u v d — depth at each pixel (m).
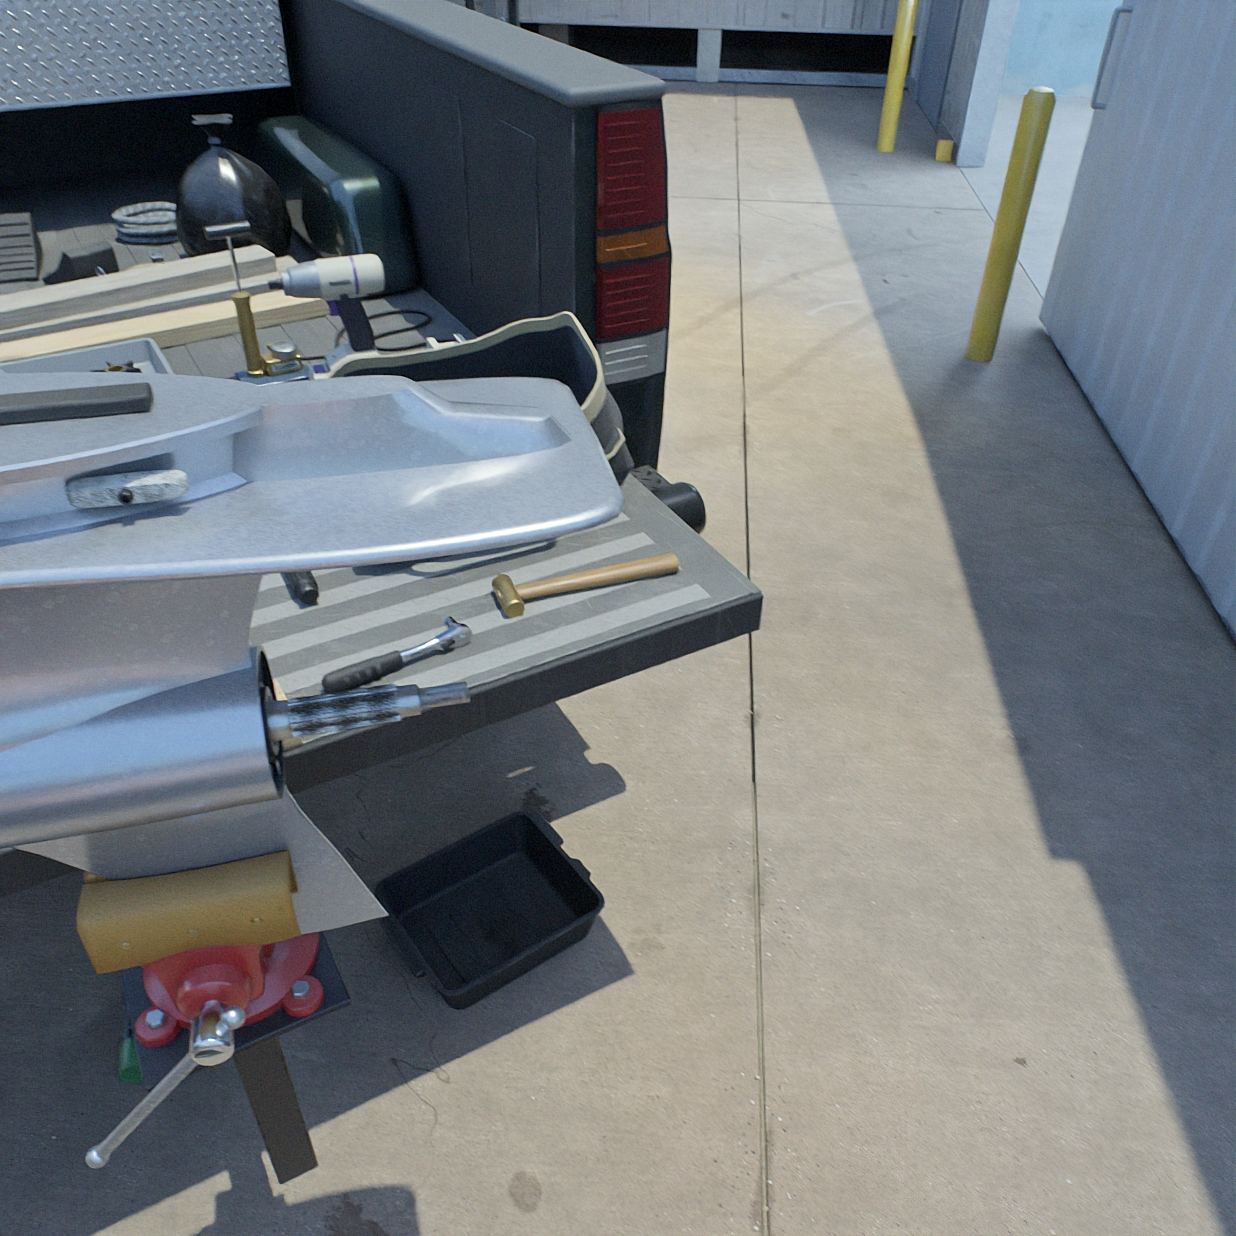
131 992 1.087
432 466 0.760
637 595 1.507
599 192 1.706
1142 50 3.704
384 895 2.099
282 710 0.880
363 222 2.317
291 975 1.086
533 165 1.778
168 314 2.205
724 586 1.528
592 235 1.747
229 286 2.337
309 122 2.662
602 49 9.370
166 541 0.678
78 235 2.702
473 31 1.968
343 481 0.741
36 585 0.650
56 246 2.634
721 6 8.358
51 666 0.782
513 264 1.965
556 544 1.607
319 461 0.740
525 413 0.776
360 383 0.741
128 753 0.806
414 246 2.427
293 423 0.722
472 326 2.250
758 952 2.104
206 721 0.820
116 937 0.928
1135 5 3.793
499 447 0.768
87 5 2.491
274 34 2.711
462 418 0.756
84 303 2.192
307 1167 1.356
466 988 1.913
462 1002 1.956
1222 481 2.963
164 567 0.658
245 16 2.659
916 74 8.396
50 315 2.163
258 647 0.874
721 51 9.304
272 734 0.878
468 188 2.056
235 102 3.210
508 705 1.379
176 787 0.823
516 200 1.875
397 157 2.356
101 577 0.653
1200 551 3.063
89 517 0.694
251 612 0.818
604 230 1.745
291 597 1.489
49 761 0.794
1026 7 8.182
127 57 2.584
